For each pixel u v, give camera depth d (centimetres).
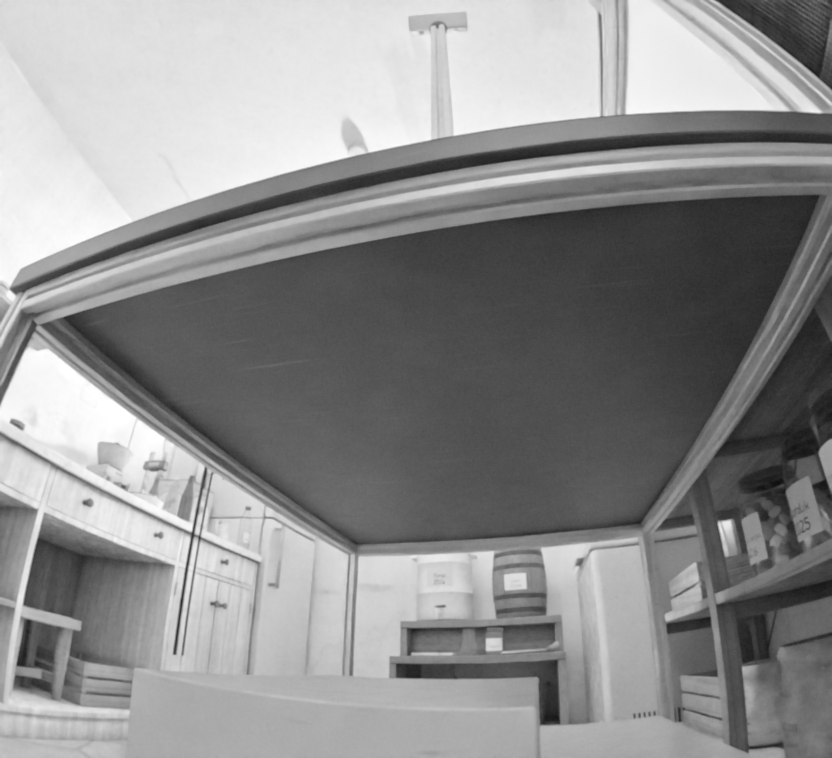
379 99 187.6
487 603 254.4
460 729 25.0
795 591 82.6
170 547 169.1
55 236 184.6
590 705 186.9
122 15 141.6
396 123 197.9
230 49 163.2
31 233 170.4
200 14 148.2
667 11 51.7
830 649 58.8
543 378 58.3
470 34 162.3
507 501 99.1
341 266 42.6
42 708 95.2
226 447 77.3
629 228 38.0
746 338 50.3
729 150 29.4
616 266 41.9
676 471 85.7
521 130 33.3
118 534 144.2
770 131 28.4
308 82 179.4
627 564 163.6
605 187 32.0
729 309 46.2
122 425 222.4
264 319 48.9
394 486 91.2
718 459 104.4
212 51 162.9
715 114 30.4
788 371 78.2
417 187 34.0
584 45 162.7
